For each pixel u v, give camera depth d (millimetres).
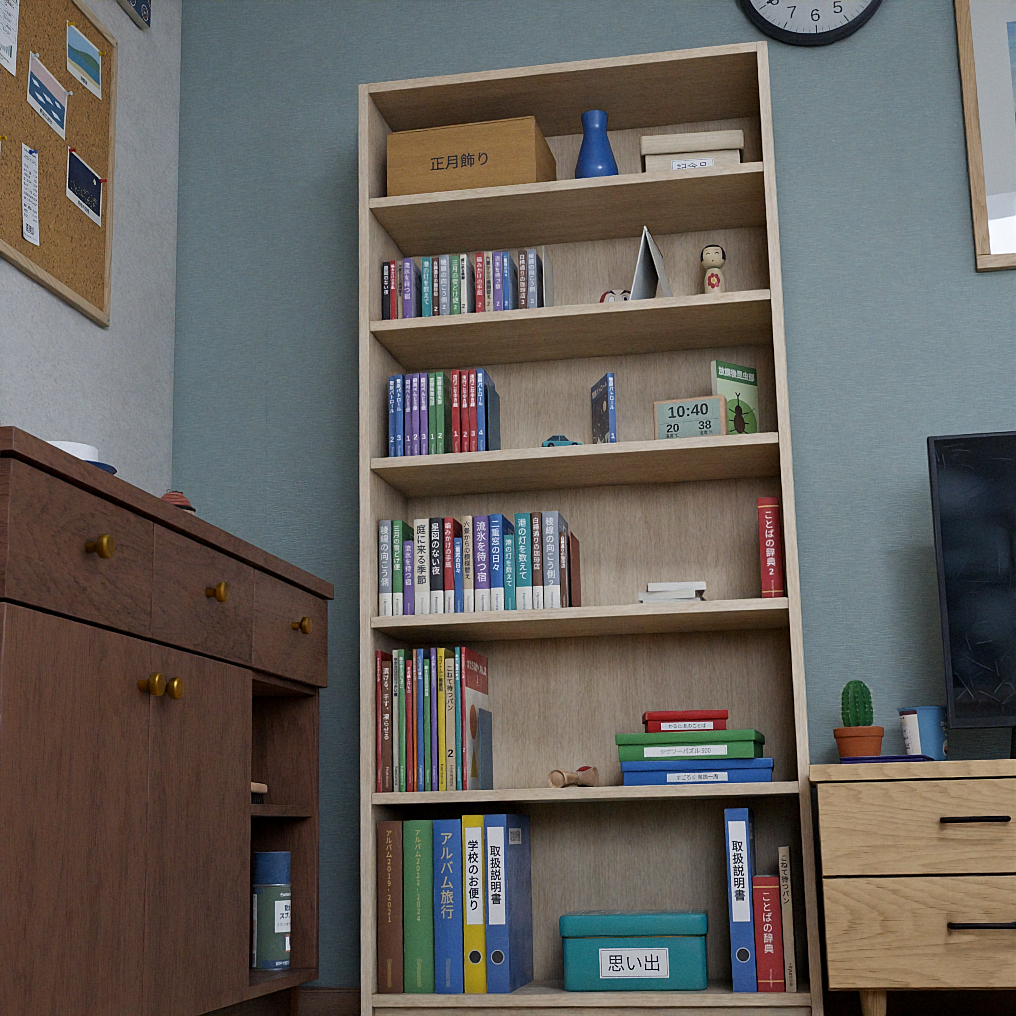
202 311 3485
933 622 3071
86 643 1961
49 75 2932
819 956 2703
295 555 3336
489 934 2835
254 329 3454
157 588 2185
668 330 3117
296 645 2761
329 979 3151
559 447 2965
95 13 3179
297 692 2844
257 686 2717
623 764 2867
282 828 2870
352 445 3360
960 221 3213
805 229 3270
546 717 3155
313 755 2885
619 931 2810
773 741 3065
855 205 3260
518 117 3300
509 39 3476
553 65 3114
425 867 2887
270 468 3384
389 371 3214
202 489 3404
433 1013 2823
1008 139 3217
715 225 3261
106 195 3150
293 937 2828
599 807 3102
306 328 3432
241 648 2494
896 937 2509
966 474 2849
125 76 3307
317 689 2916
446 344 3175
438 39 3508
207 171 3550
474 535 3018
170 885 2170
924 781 2547
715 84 3174
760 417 3193
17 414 2763
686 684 3117
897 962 2502
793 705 3071
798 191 3288
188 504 2447
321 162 3502
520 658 3187
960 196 3223
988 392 3137
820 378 3204
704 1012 2739
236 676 2465
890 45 3313
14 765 1768
